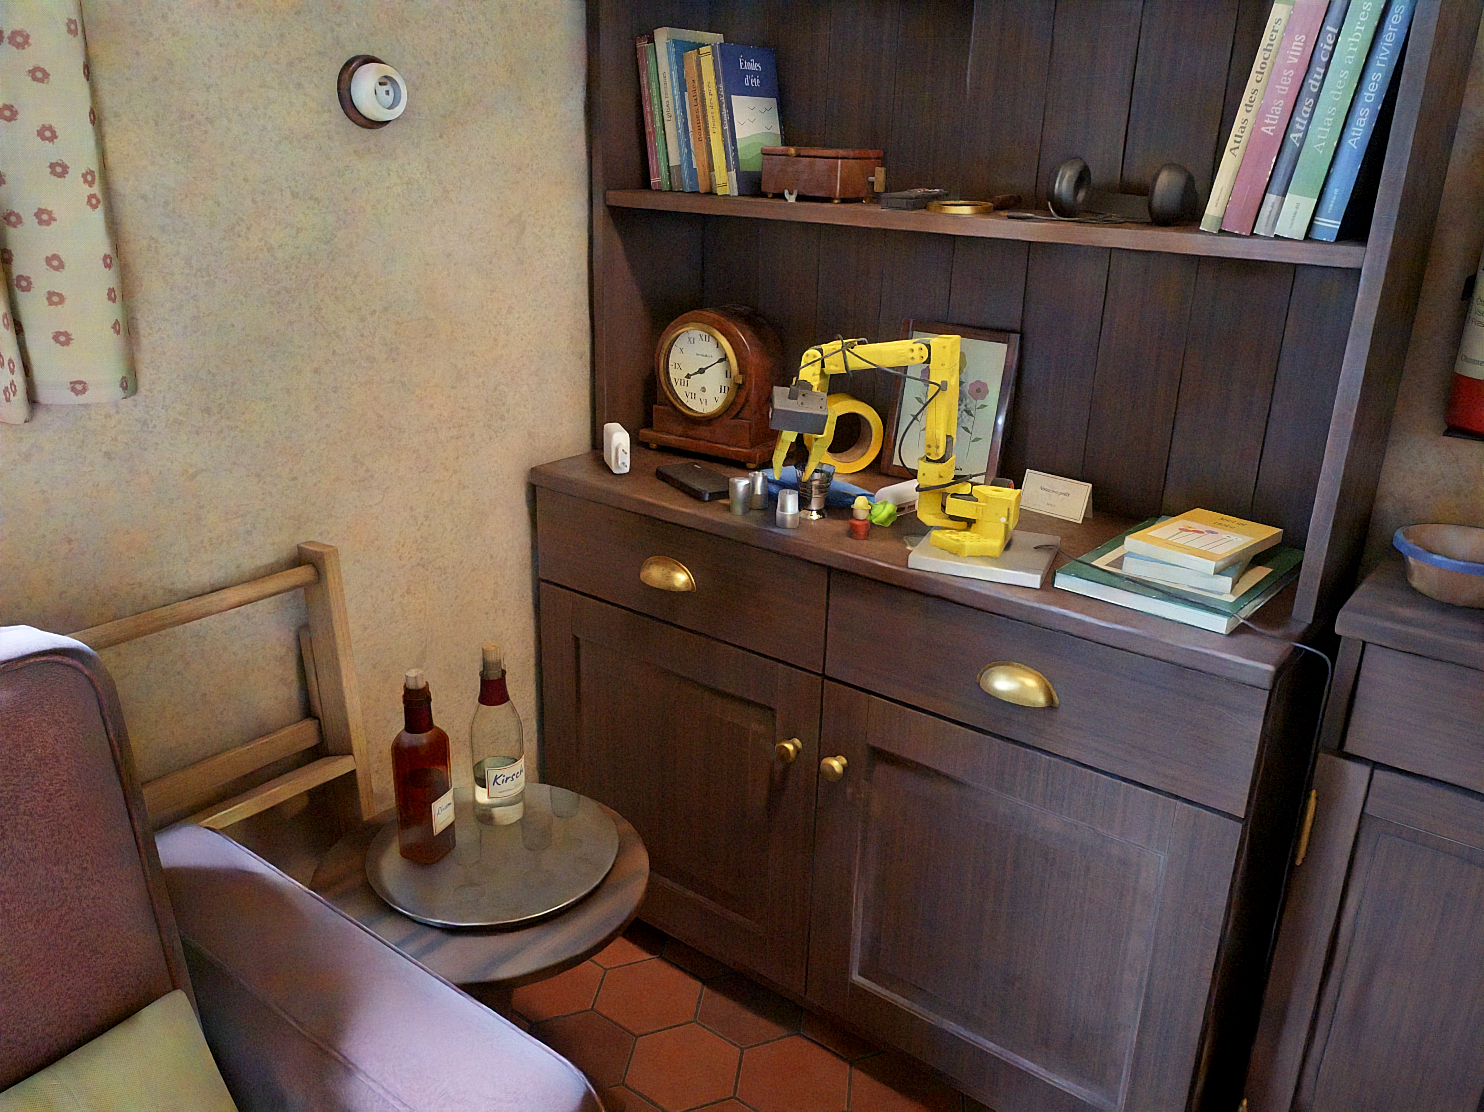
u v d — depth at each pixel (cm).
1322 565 126.8
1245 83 140.9
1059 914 142.7
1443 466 139.7
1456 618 118.5
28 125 105.5
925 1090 169.5
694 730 173.2
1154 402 157.4
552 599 185.0
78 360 112.9
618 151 175.7
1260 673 119.1
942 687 144.4
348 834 147.1
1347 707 125.5
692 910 183.8
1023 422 169.5
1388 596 123.8
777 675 160.4
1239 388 150.3
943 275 171.2
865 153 159.8
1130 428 160.2
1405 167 112.9
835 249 181.0
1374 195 129.1
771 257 188.6
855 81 171.8
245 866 115.2
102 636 128.5
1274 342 146.4
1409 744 120.6
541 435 182.5
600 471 177.5
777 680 160.6
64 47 104.5
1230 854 127.2
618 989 187.3
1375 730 122.3
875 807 156.8
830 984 169.5
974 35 159.3
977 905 149.9
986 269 166.9
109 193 124.3
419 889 136.3
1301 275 142.6
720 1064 173.0
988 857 147.0
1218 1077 152.0
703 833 177.8
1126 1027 141.9
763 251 189.2
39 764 88.0
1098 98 151.7
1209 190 146.5
